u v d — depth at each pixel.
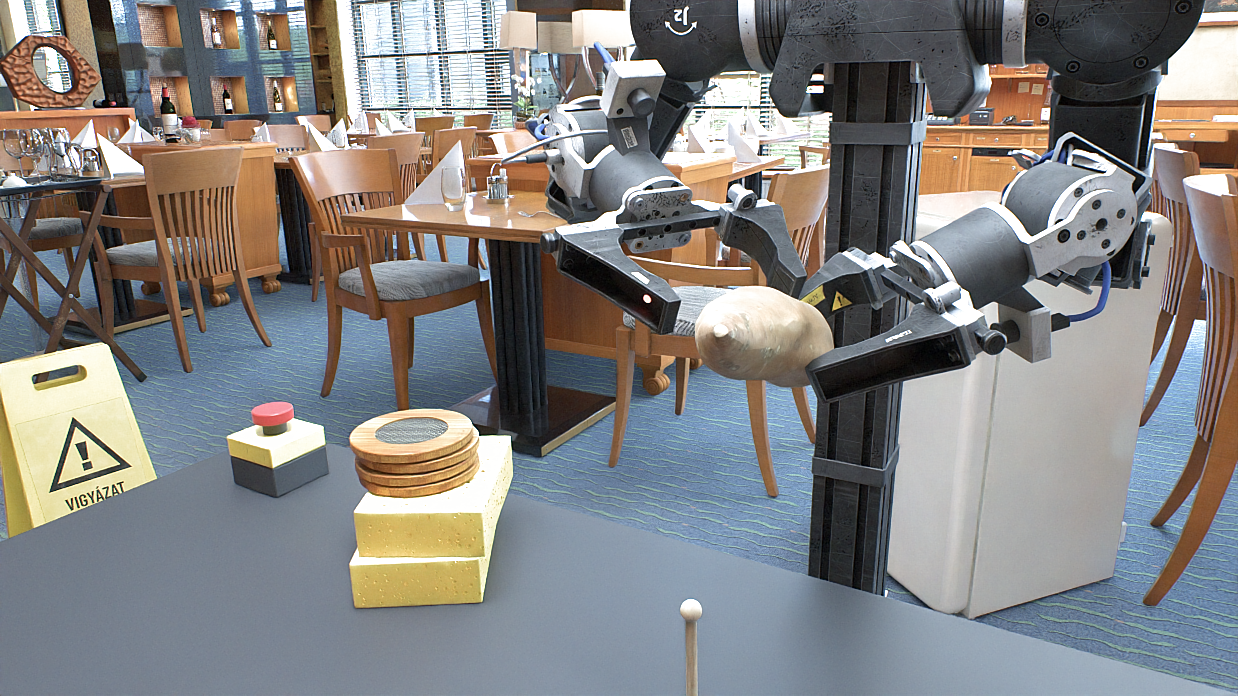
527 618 0.648
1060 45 0.576
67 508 1.746
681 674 0.583
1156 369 3.388
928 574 1.818
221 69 8.697
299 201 5.211
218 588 0.694
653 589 0.683
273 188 4.779
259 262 4.821
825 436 0.739
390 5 9.741
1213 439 1.739
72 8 9.697
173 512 0.823
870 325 0.693
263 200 4.742
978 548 1.762
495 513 0.703
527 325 2.811
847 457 0.734
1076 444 1.785
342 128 5.713
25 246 2.984
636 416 2.997
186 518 0.811
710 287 2.759
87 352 1.794
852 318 0.699
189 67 8.397
